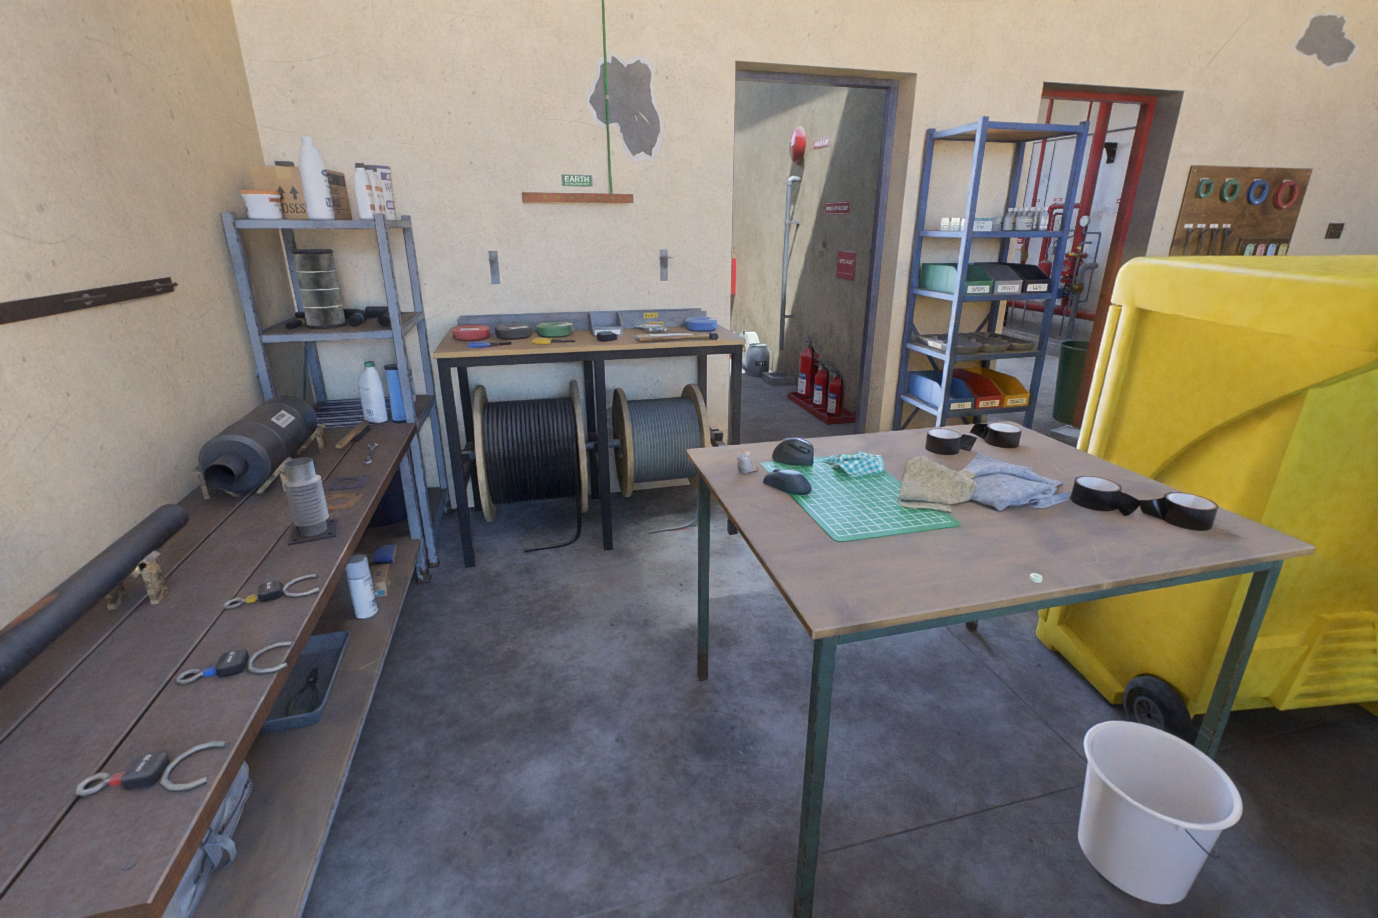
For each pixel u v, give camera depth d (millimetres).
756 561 2682
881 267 3515
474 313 2896
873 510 1389
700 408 2805
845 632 1001
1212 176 3680
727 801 1571
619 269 3000
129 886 723
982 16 3058
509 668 2035
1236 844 1470
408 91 2559
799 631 2224
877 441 1835
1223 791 1331
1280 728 1808
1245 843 1473
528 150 2739
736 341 2598
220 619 1204
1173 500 1377
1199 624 1597
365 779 1630
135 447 1576
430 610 2338
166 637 1153
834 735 1774
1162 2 3274
